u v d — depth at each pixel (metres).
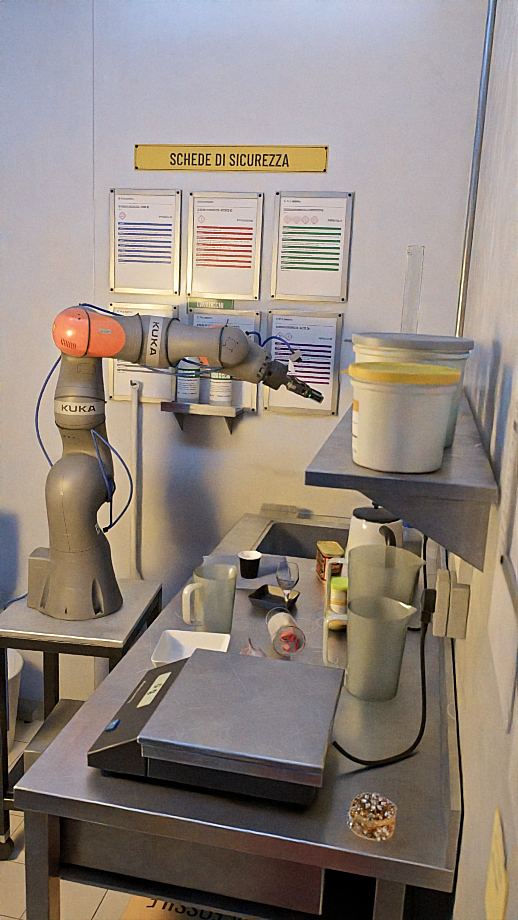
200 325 2.522
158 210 2.475
